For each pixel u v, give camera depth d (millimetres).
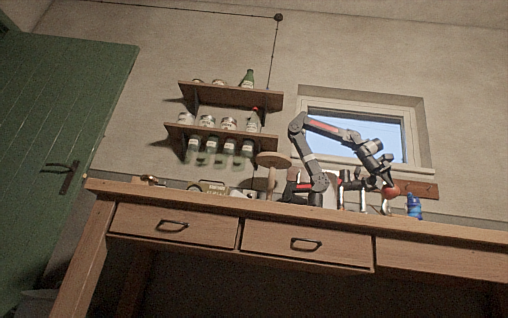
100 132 1815
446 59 2253
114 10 2486
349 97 2212
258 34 2365
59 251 1624
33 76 1988
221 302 1516
